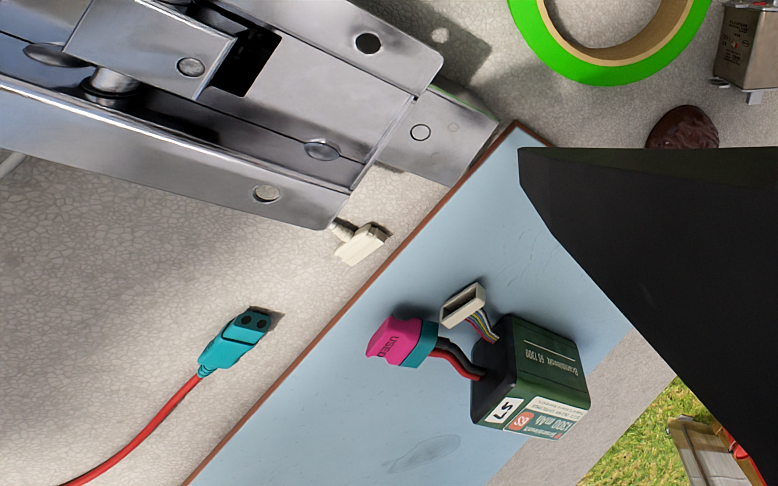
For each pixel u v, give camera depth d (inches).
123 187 5.18
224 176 4.20
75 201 5.05
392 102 5.23
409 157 5.72
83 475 6.38
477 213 7.00
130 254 5.50
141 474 6.82
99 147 3.71
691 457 70.92
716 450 78.08
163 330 6.06
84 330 5.64
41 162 4.78
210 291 6.10
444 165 5.97
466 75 6.35
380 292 6.86
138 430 6.50
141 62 3.71
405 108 4.74
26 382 5.61
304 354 6.89
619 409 11.98
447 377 8.24
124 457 6.59
